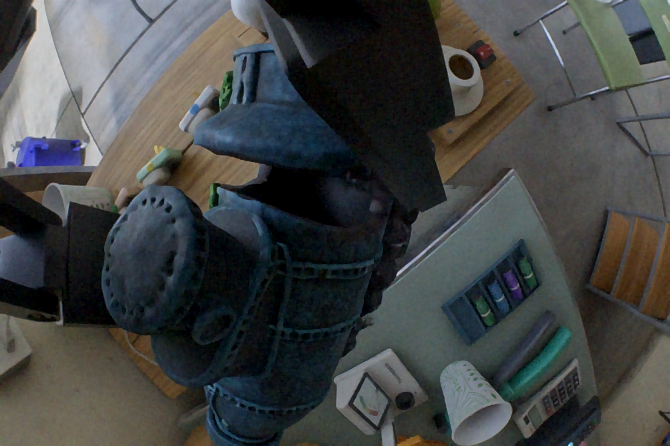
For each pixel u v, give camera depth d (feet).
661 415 1.813
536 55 2.943
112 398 1.079
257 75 0.181
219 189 0.242
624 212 2.830
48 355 0.848
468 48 0.841
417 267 1.047
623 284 2.695
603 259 3.263
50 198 0.803
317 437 1.237
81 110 3.333
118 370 1.263
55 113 3.335
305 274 0.227
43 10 2.668
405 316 1.085
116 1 2.891
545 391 1.107
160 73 3.230
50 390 0.724
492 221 1.003
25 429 0.413
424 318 1.084
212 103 0.940
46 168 1.216
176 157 1.011
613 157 3.123
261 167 0.348
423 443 0.802
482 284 1.020
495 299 1.013
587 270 3.522
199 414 1.265
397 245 0.350
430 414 1.186
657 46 1.544
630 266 2.637
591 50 2.752
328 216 0.379
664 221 1.878
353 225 0.348
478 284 1.023
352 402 0.931
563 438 0.996
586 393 1.181
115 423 0.970
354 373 1.087
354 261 0.247
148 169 0.962
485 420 0.882
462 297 1.035
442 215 1.393
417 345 1.108
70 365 0.957
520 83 0.947
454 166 1.036
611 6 1.331
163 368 0.186
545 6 2.691
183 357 0.185
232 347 0.191
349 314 0.281
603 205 3.301
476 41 0.863
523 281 1.025
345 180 0.355
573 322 1.075
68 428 0.672
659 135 2.843
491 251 1.025
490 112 0.985
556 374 1.139
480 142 1.012
